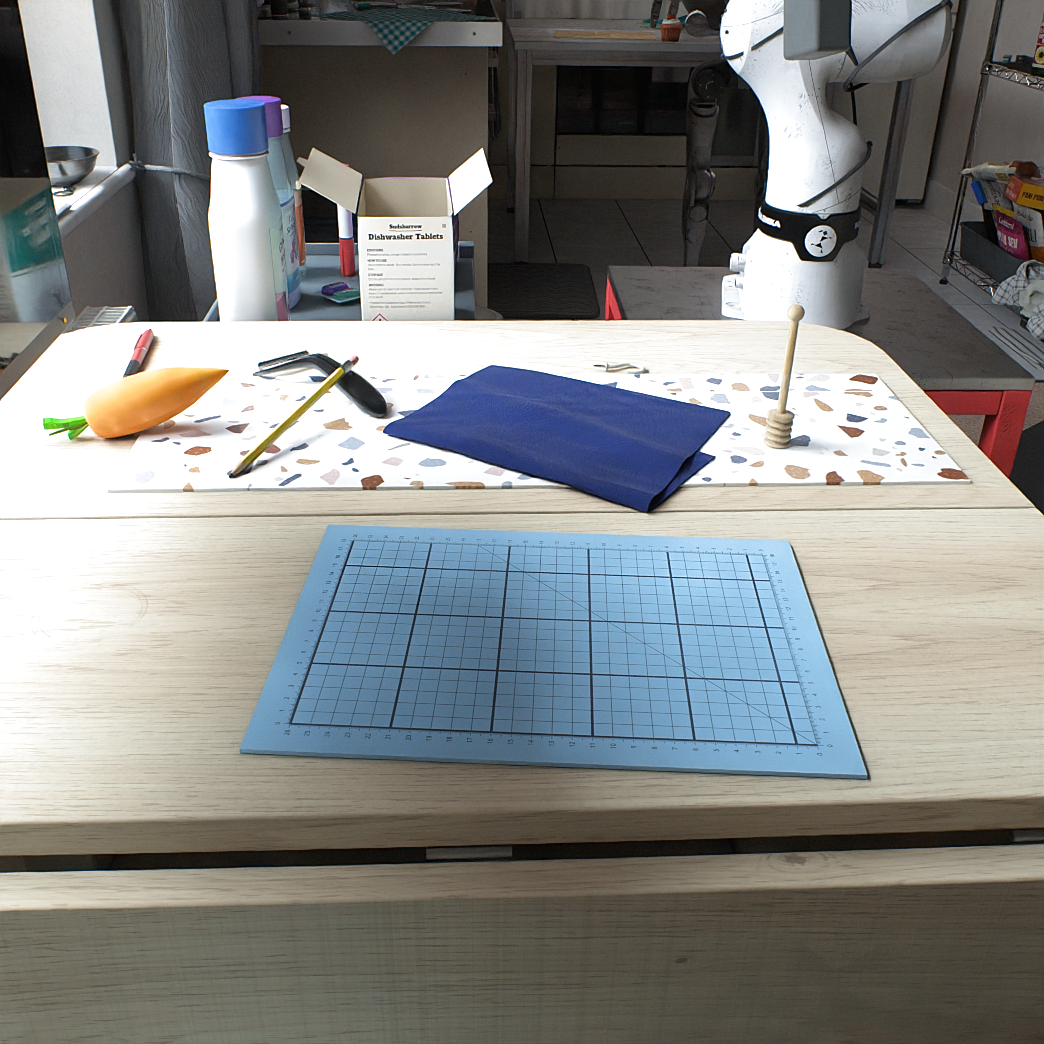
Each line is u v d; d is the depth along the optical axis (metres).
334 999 0.517
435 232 1.057
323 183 1.069
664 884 0.496
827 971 0.526
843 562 0.692
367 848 0.545
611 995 0.526
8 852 0.495
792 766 0.522
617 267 1.559
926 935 0.517
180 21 1.637
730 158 4.722
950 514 0.750
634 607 0.639
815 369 0.986
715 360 1.002
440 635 0.611
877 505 0.759
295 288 1.254
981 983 0.536
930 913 0.509
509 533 0.712
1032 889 0.505
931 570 0.685
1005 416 1.237
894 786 0.515
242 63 1.772
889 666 0.597
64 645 0.602
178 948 0.495
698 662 0.593
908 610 0.645
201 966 0.501
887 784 0.516
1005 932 0.519
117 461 0.802
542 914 0.496
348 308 1.266
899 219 4.557
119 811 0.493
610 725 0.546
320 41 2.162
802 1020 0.543
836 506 0.757
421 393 0.915
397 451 0.817
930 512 0.752
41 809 0.493
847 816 0.510
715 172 4.736
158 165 1.752
